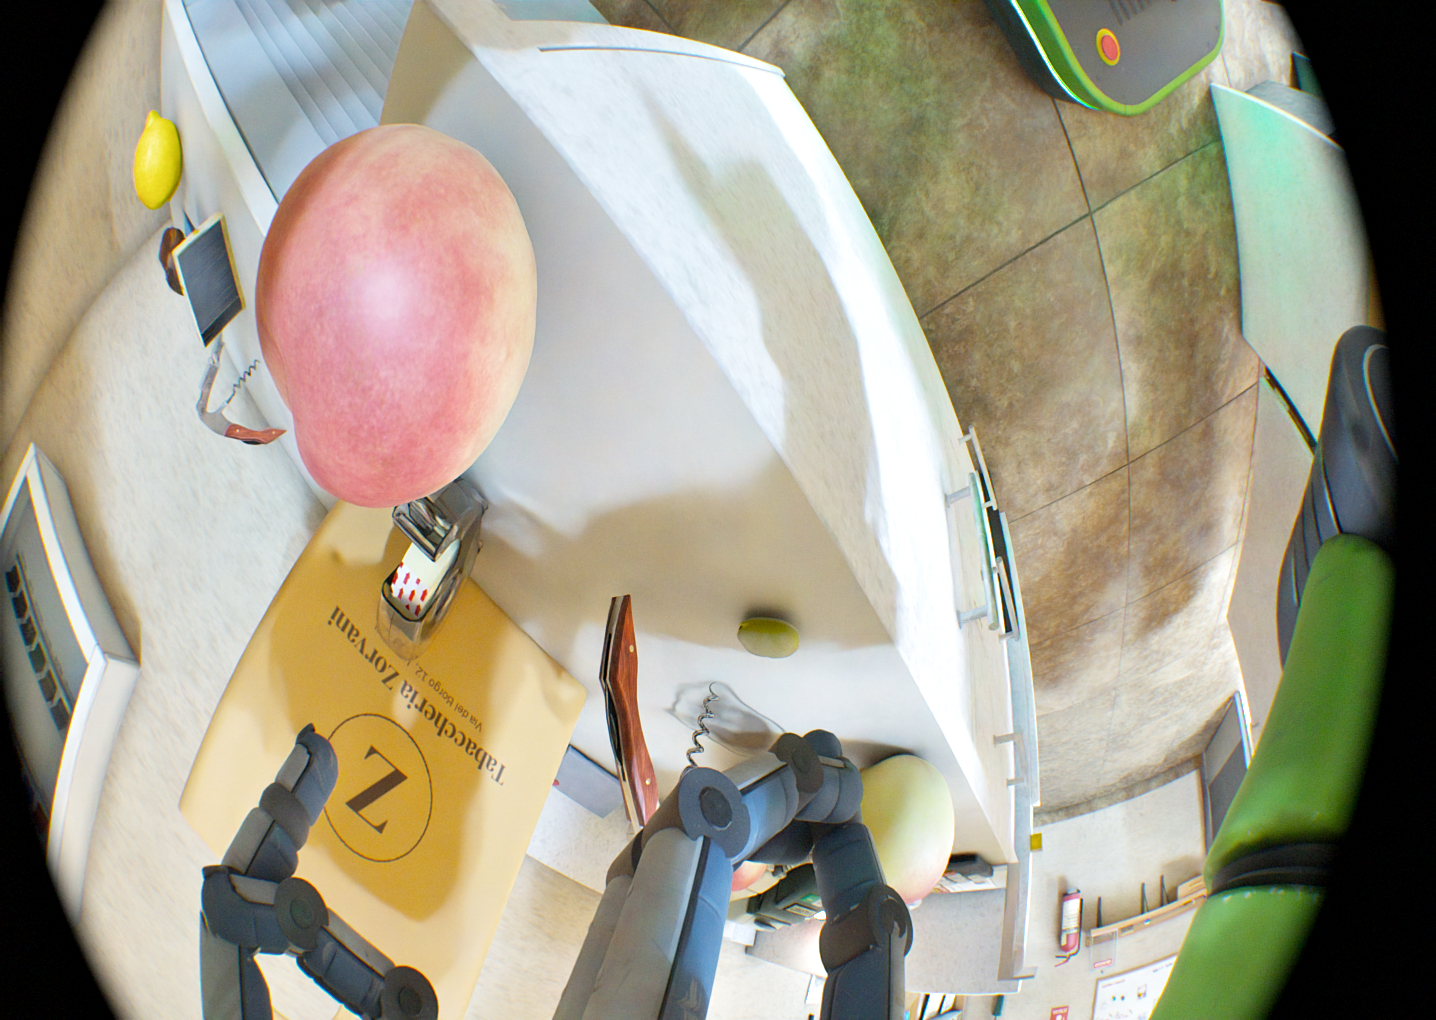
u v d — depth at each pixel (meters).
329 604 0.192
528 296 0.087
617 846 0.582
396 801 0.188
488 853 0.219
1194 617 0.800
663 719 0.292
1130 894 1.152
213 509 0.287
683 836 0.066
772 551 0.147
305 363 0.052
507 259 0.077
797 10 0.553
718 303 0.119
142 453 0.190
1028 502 0.964
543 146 0.088
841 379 0.227
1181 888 0.709
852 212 0.522
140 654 0.153
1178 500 0.676
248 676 0.137
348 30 0.217
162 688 0.174
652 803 0.167
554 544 0.197
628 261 0.102
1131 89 0.219
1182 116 0.234
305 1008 0.172
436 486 0.087
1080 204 0.514
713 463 0.133
